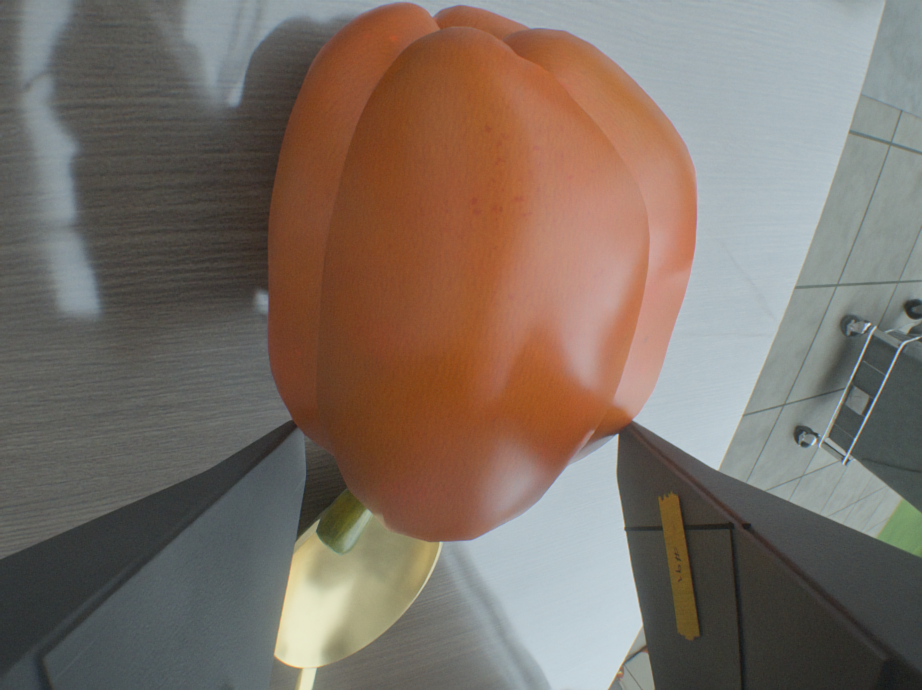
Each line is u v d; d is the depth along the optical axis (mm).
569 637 287
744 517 64
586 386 76
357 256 69
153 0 91
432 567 173
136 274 114
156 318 120
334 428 80
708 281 192
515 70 64
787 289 216
